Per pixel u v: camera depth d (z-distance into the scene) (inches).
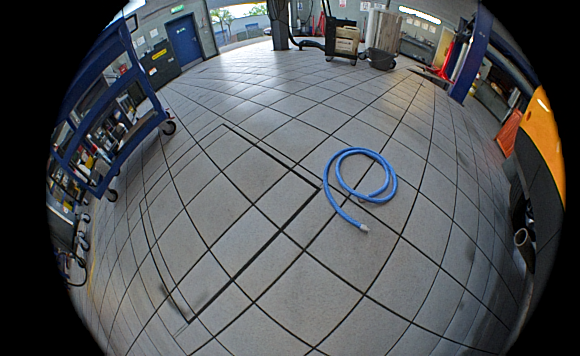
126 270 10.17
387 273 12.47
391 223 15.10
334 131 22.56
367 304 11.07
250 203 16.67
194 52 95.06
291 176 18.35
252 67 47.48
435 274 11.49
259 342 9.13
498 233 11.63
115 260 10.25
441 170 18.84
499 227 12.13
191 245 13.97
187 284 11.57
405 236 14.24
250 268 13.16
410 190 17.09
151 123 18.47
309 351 8.76
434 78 49.51
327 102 27.35
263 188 17.61
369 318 10.26
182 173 19.37
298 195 17.07
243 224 15.44
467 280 9.85
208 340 8.35
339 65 44.86
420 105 30.60
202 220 15.58
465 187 17.12
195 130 25.09
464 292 9.06
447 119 28.90
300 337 9.64
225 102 30.16
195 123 26.64
